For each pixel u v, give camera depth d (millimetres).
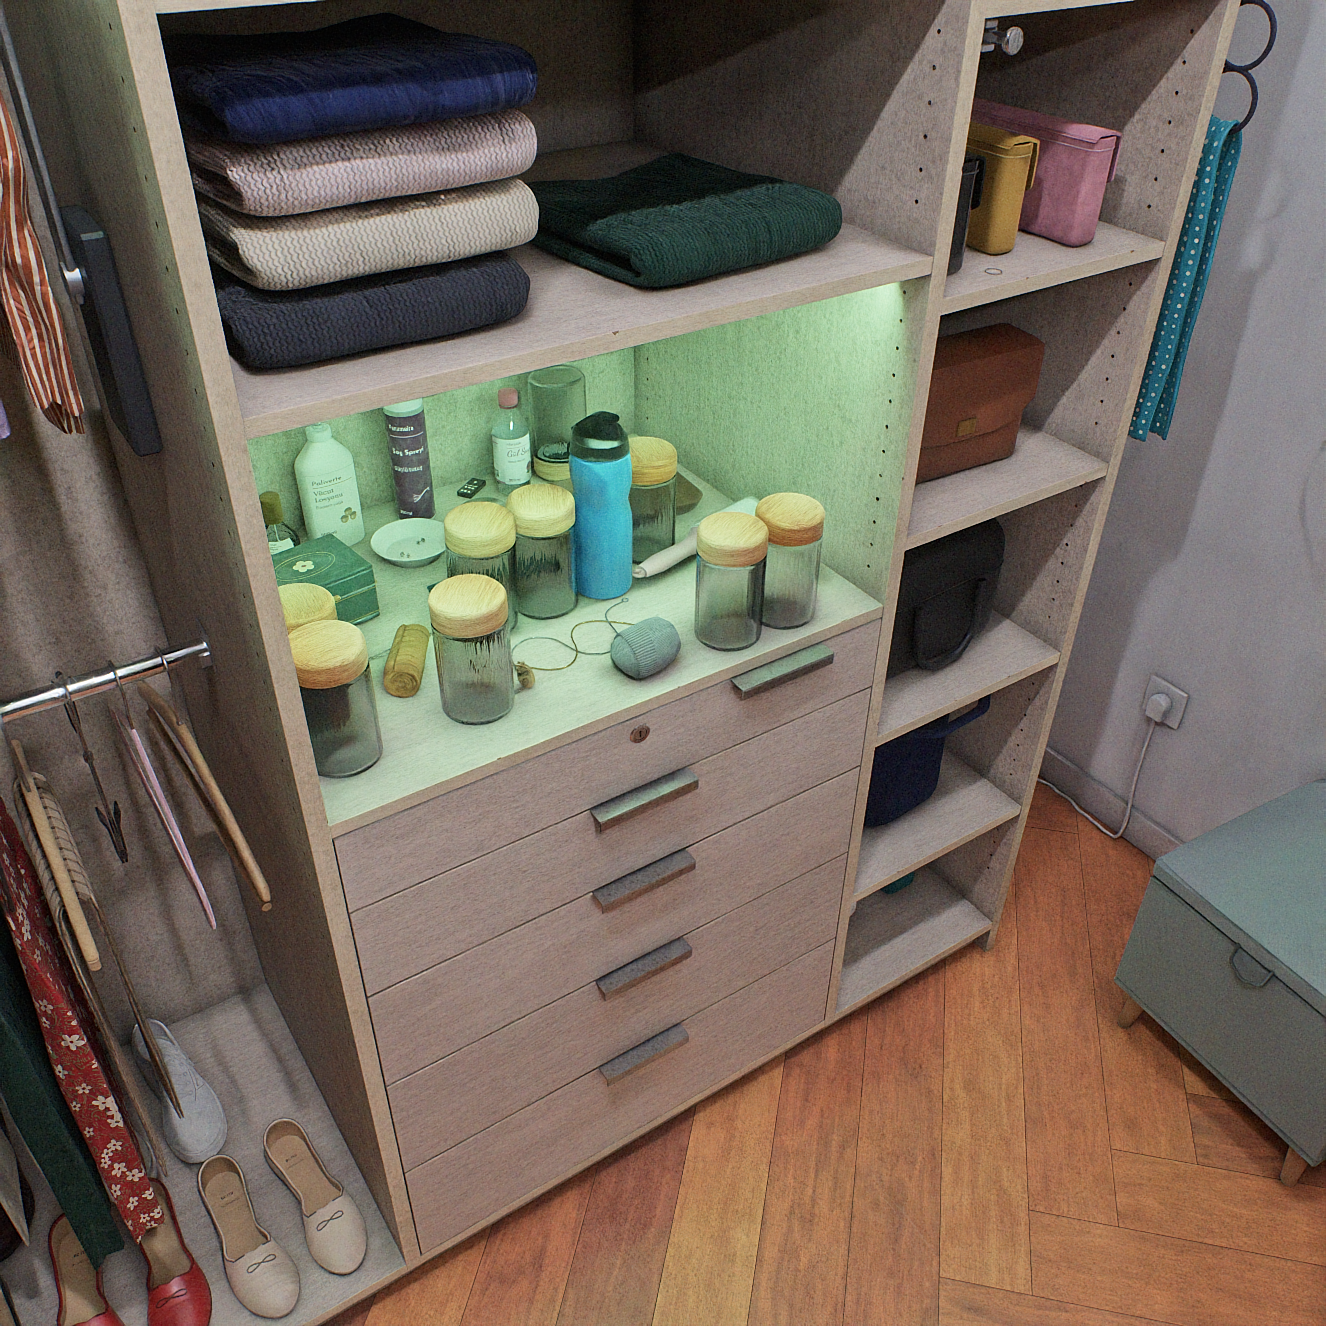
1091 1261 1801
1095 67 1487
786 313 1514
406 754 1303
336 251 987
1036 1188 1892
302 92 893
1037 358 1579
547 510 1421
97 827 1754
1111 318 1585
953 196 1247
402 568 1603
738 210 1222
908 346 1353
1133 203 1504
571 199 1262
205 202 1038
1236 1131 1974
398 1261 1710
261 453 1602
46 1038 1296
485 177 1028
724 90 1474
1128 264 1466
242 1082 1939
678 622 1507
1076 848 2489
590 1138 1811
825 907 1850
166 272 903
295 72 902
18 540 1484
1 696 1573
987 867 2181
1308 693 2054
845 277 1225
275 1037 2008
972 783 2093
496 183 1072
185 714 1739
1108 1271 1789
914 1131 1970
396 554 1624
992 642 1877
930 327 1327
